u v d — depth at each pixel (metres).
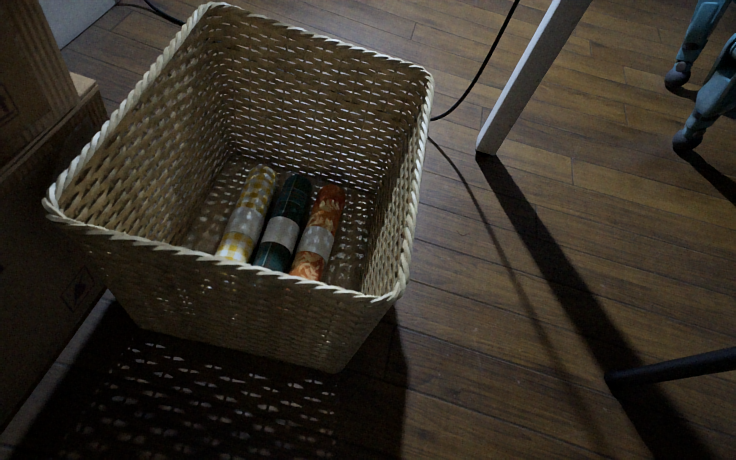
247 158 0.738
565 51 1.169
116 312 0.562
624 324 0.709
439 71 1.017
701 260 0.823
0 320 0.417
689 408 0.648
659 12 1.385
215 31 0.582
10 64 0.350
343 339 0.456
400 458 0.530
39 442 0.476
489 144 0.846
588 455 0.580
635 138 1.005
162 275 0.403
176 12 0.933
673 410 0.641
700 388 0.670
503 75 1.057
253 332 0.489
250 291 0.400
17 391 0.474
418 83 0.590
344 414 0.544
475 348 0.631
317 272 0.593
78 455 0.475
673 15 1.388
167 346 0.550
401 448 0.536
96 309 0.560
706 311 0.757
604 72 1.143
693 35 1.058
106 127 0.415
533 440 0.575
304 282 0.363
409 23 1.105
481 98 0.989
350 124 0.656
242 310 0.442
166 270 0.390
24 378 0.477
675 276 0.789
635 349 0.686
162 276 0.405
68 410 0.495
